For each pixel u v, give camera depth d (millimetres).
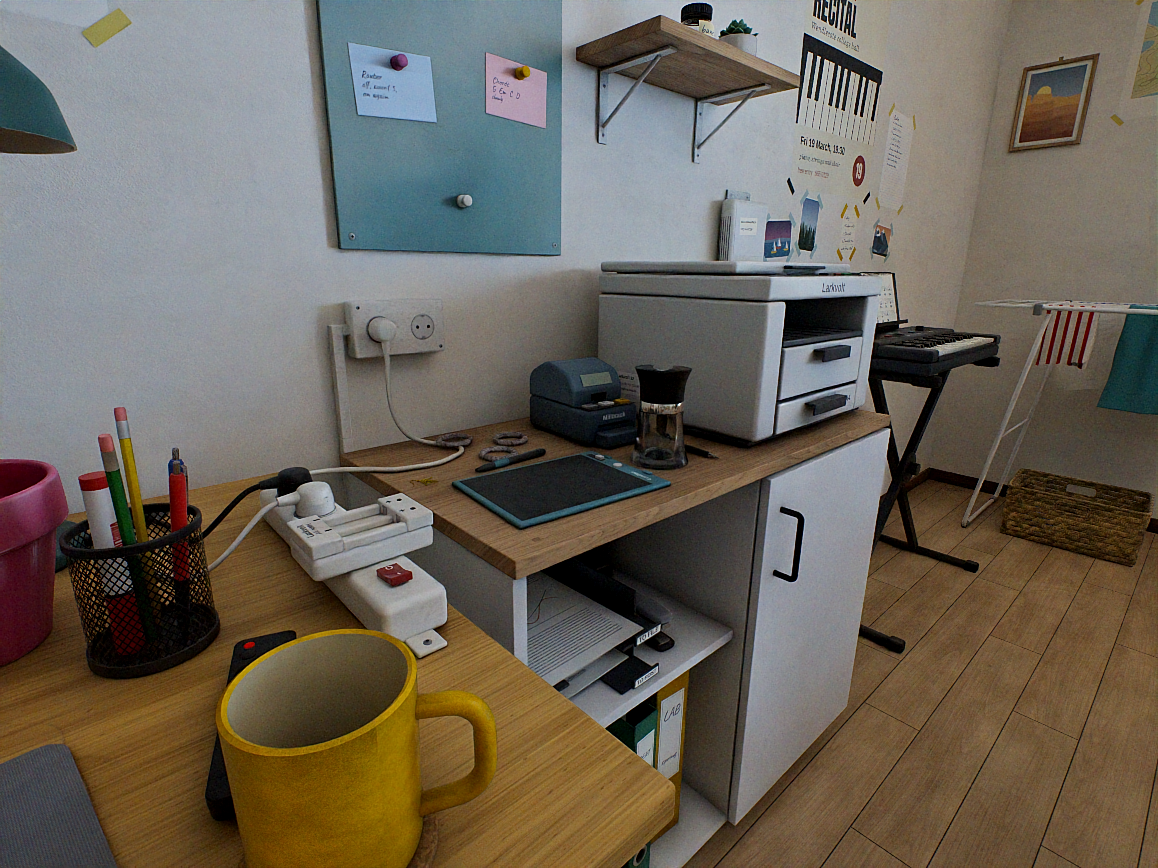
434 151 911
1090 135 2342
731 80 1163
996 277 2648
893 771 1240
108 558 383
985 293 2689
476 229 987
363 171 846
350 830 242
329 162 825
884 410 1699
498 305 1061
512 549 599
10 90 341
